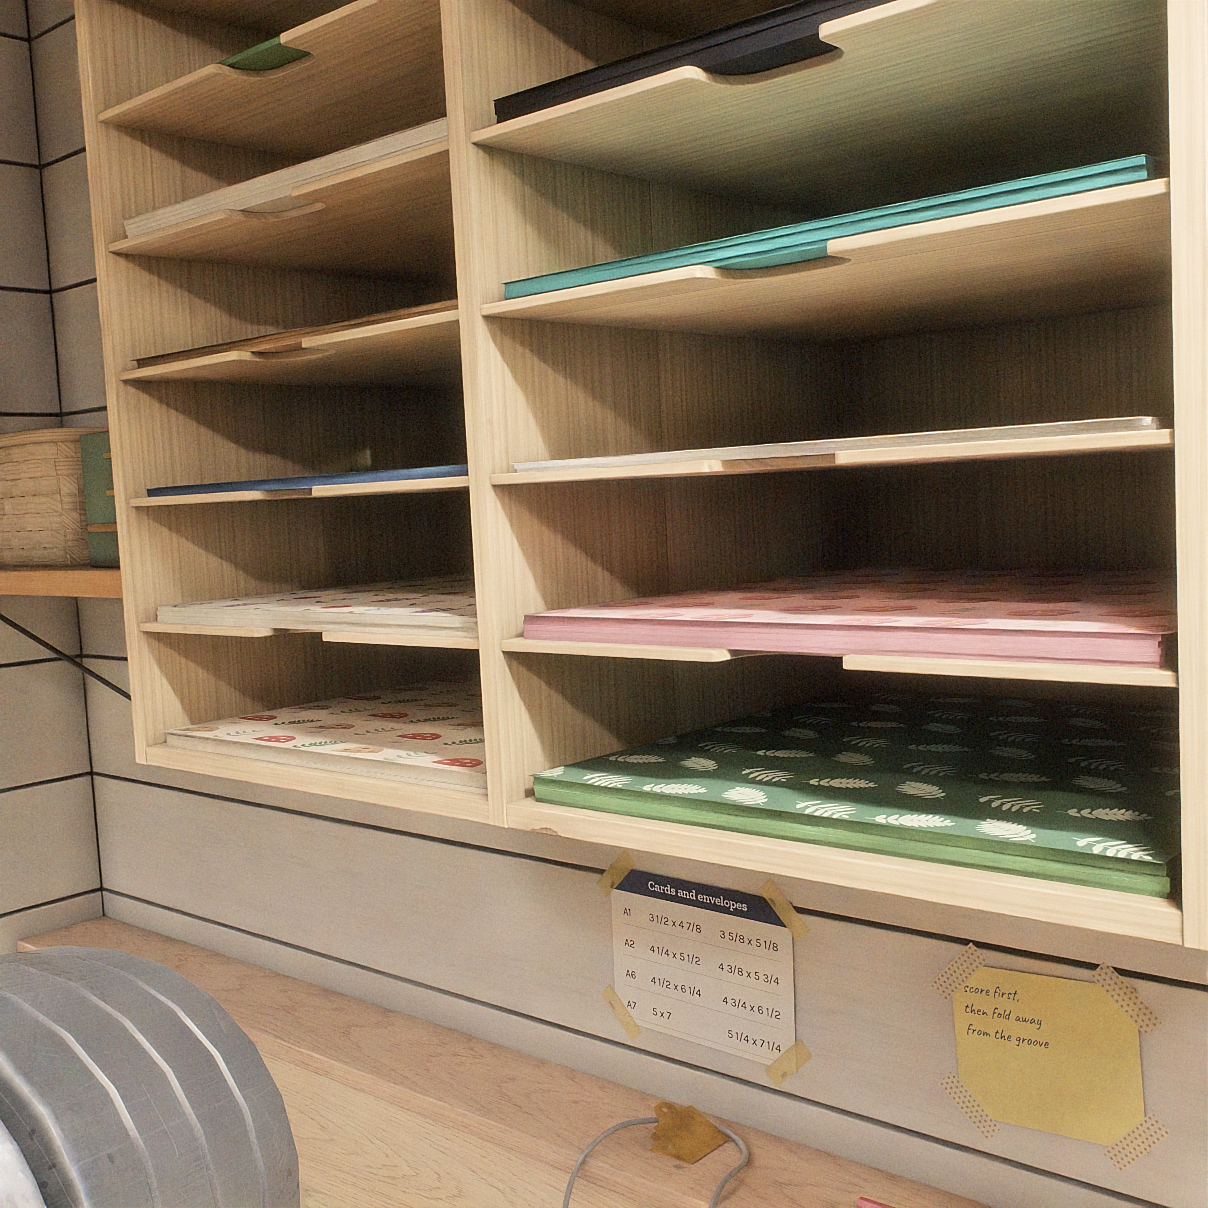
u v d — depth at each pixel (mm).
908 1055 917
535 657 684
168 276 897
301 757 797
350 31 718
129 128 875
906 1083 921
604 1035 1103
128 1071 215
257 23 927
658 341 752
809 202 824
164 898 1538
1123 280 645
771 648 569
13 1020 206
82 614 1597
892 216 514
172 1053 230
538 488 683
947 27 513
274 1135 245
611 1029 1098
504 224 663
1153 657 465
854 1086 949
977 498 839
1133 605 557
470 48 644
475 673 1091
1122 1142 823
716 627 587
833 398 886
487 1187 1062
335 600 852
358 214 791
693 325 736
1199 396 437
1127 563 782
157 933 1551
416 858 1238
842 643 546
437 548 1076
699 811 603
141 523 886
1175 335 440
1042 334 802
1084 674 474
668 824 613
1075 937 831
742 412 811
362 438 1019
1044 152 726
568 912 1117
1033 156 734
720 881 1009
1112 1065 822
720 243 567
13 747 1548
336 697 1005
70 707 1598
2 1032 200
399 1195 1138
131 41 875
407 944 1259
